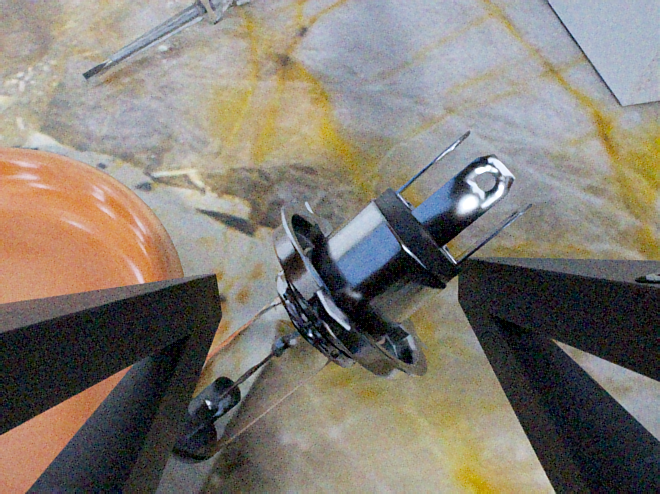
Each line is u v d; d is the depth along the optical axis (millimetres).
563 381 87
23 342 56
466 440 191
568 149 266
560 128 273
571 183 255
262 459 185
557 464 80
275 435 189
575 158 263
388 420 194
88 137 257
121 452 81
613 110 281
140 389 91
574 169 259
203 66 286
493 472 186
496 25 315
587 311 68
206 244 229
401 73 290
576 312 70
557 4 317
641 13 258
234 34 301
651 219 245
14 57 284
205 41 297
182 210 238
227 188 245
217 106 272
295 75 286
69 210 220
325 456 186
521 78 292
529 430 89
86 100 270
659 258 234
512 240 236
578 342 70
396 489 182
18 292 203
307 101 276
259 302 216
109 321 73
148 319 84
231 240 231
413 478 184
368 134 266
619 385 204
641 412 199
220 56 291
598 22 287
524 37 310
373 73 289
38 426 179
